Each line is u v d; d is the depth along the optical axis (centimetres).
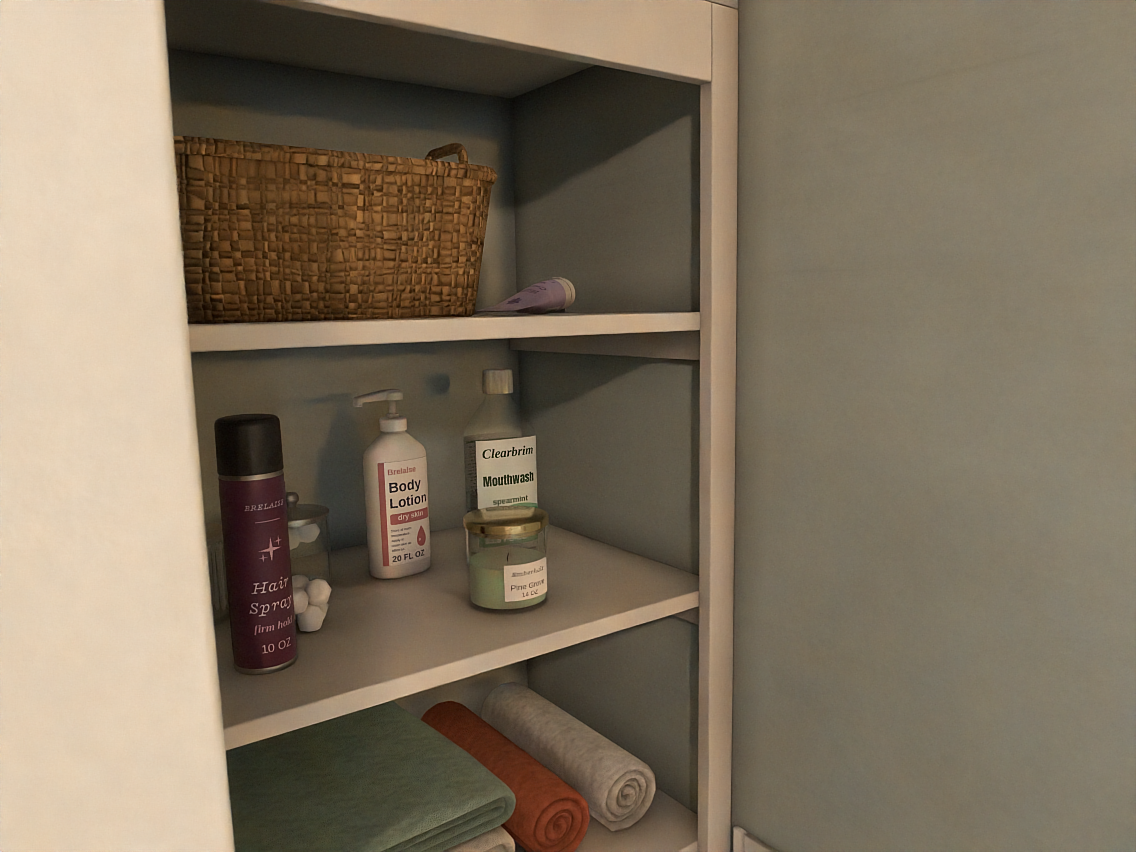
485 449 106.8
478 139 123.1
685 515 103.7
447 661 78.8
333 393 114.3
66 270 16.6
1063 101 64.0
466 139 122.0
